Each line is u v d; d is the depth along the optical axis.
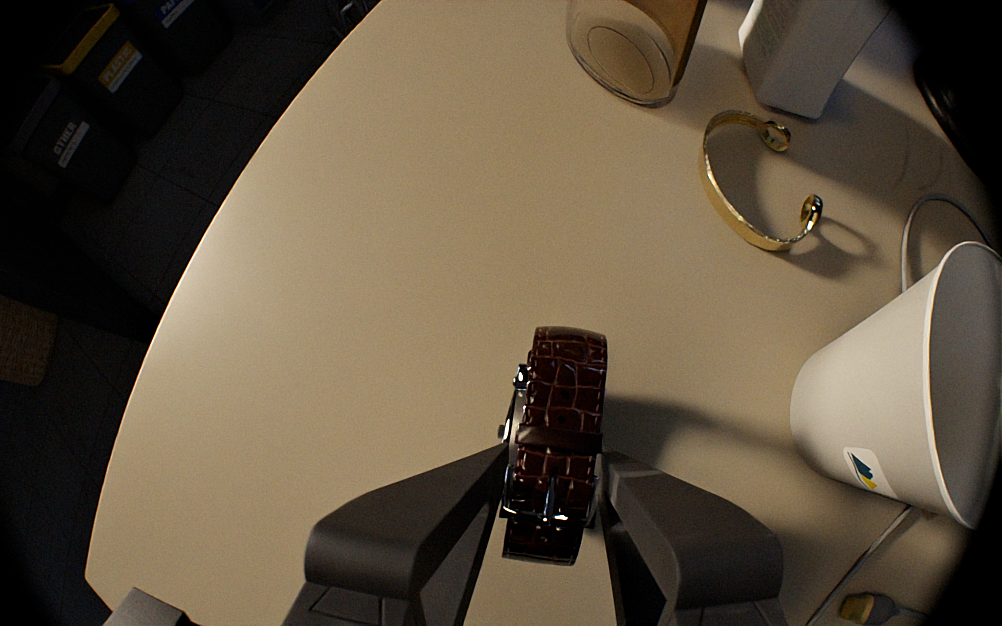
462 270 0.181
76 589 0.904
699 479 0.155
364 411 0.174
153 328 0.909
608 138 0.188
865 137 0.176
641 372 0.166
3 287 0.475
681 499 0.085
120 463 0.181
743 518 0.071
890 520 0.138
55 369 1.067
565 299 0.175
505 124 0.194
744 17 0.199
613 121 0.189
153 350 0.191
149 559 0.170
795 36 0.132
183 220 1.096
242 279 0.192
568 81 0.196
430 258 0.184
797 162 0.177
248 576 0.164
